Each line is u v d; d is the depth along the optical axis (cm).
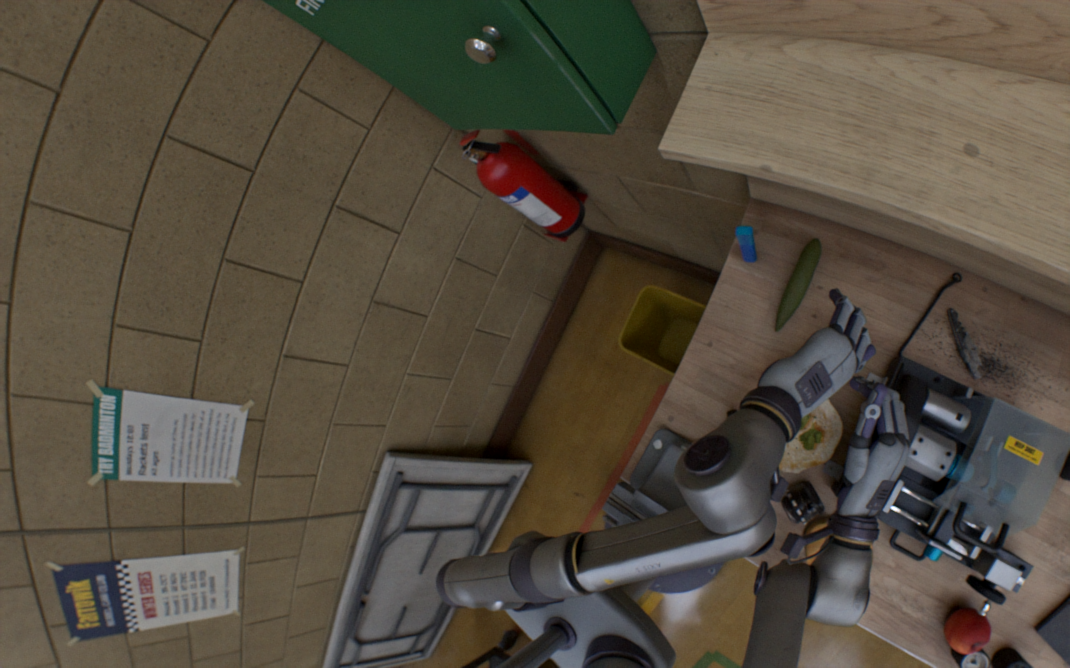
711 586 118.8
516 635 159.1
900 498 35.7
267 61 57.1
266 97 60.8
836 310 33.3
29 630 37.1
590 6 29.5
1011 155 14.1
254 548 95.7
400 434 132.2
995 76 14.5
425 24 30.0
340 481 117.5
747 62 27.7
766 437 27.8
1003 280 33.2
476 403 158.6
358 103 77.3
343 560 130.8
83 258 42.7
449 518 157.6
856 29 20.5
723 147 28.0
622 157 78.0
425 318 121.7
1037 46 11.0
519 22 25.9
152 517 65.8
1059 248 11.9
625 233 143.9
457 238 118.7
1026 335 31.0
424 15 28.4
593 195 115.2
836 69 22.7
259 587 100.4
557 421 175.3
